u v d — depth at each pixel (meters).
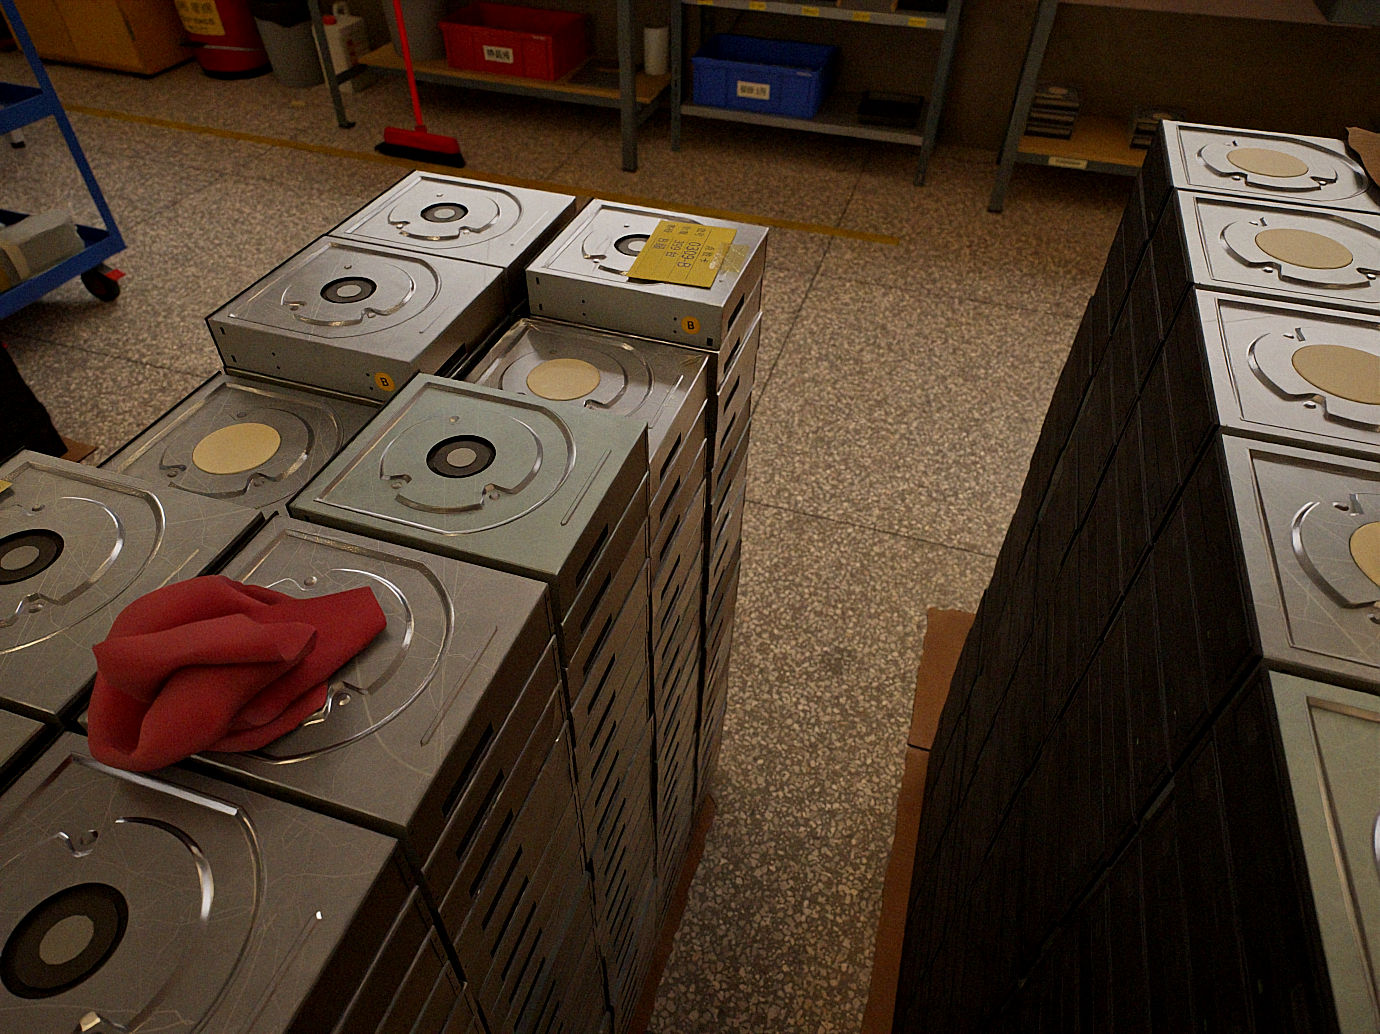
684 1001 1.144
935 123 2.860
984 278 2.549
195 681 0.370
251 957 0.332
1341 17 2.281
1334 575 0.368
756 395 2.114
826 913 1.228
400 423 0.571
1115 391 0.673
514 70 3.181
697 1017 1.131
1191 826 0.361
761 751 1.411
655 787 0.901
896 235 2.738
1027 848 0.622
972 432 2.024
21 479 0.525
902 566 1.713
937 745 1.287
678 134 3.143
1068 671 0.613
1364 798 0.297
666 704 0.858
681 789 1.075
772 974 1.170
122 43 3.496
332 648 0.426
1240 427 0.441
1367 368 0.479
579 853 0.668
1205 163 0.688
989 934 0.667
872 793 1.362
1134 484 0.557
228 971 0.330
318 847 0.363
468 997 0.491
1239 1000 0.294
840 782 1.374
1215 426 0.442
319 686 0.418
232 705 0.371
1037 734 0.665
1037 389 2.152
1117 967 0.407
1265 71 2.846
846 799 1.353
